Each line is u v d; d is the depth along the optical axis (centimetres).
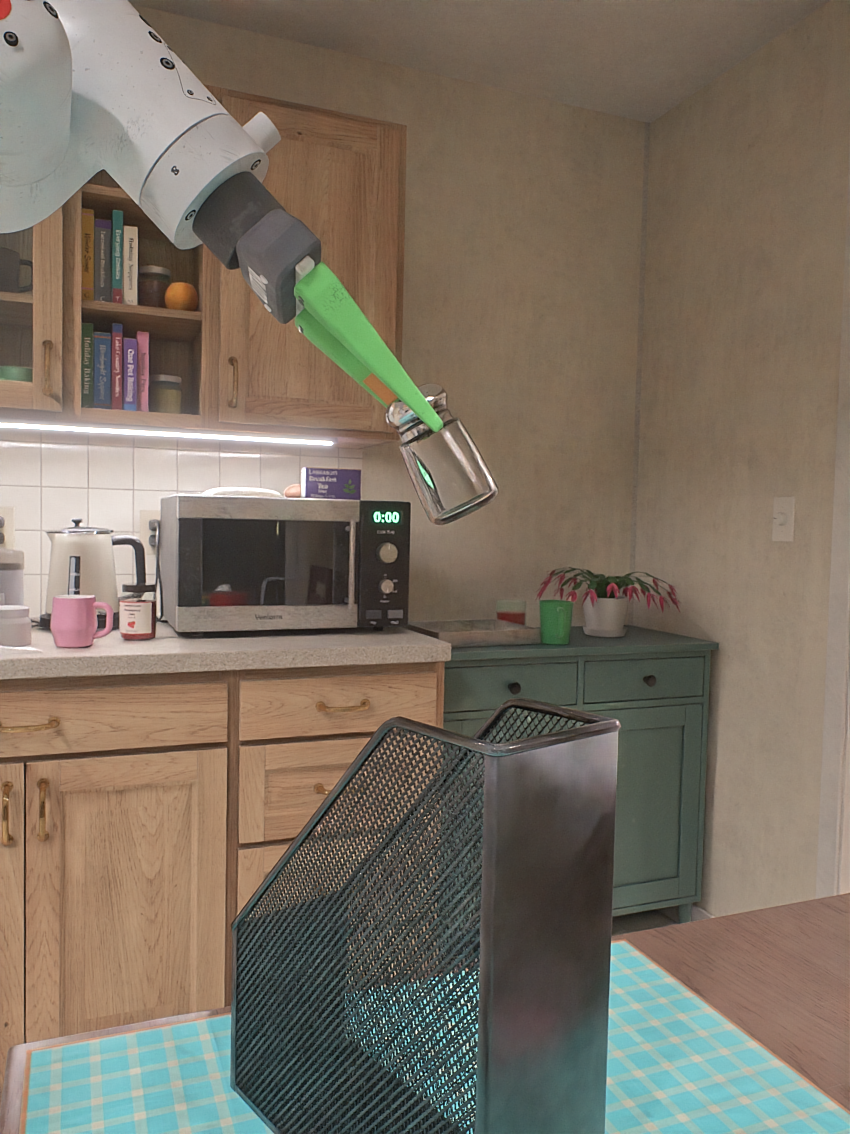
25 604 211.9
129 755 162.7
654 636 247.2
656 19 216.0
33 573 212.2
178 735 165.7
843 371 201.6
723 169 240.6
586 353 267.2
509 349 257.4
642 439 274.4
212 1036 69.7
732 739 236.6
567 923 45.8
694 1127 60.3
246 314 196.3
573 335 265.2
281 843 175.4
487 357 254.9
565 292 263.3
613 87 249.8
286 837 174.7
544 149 258.2
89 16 46.3
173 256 220.1
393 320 209.1
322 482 206.0
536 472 263.0
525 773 43.1
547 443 263.8
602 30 221.3
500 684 214.8
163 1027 70.8
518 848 43.0
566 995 46.1
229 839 172.4
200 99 47.9
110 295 193.4
